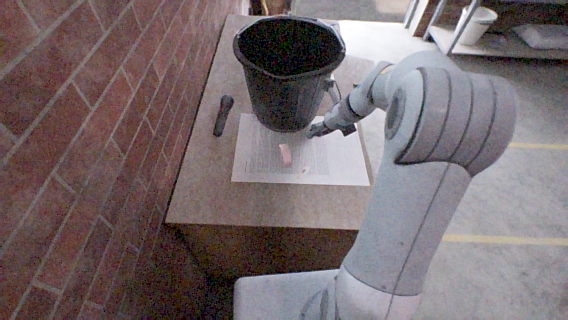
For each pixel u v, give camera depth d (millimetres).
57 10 369
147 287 672
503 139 206
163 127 727
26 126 331
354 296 309
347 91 1100
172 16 757
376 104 482
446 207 245
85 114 431
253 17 1445
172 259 832
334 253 953
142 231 634
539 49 2531
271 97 800
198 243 904
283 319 523
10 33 307
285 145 824
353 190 817
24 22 323
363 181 837
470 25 2405
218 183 813
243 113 999
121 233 547
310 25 891
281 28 911
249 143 911
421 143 219
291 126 906
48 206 368
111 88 495
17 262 326
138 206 611
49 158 366
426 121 210
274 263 1058
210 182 814
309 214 763
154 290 713
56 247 384
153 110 665
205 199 779
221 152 885
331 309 359
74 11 400
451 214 254
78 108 416
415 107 216
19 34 317
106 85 480
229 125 959
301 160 876
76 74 409
